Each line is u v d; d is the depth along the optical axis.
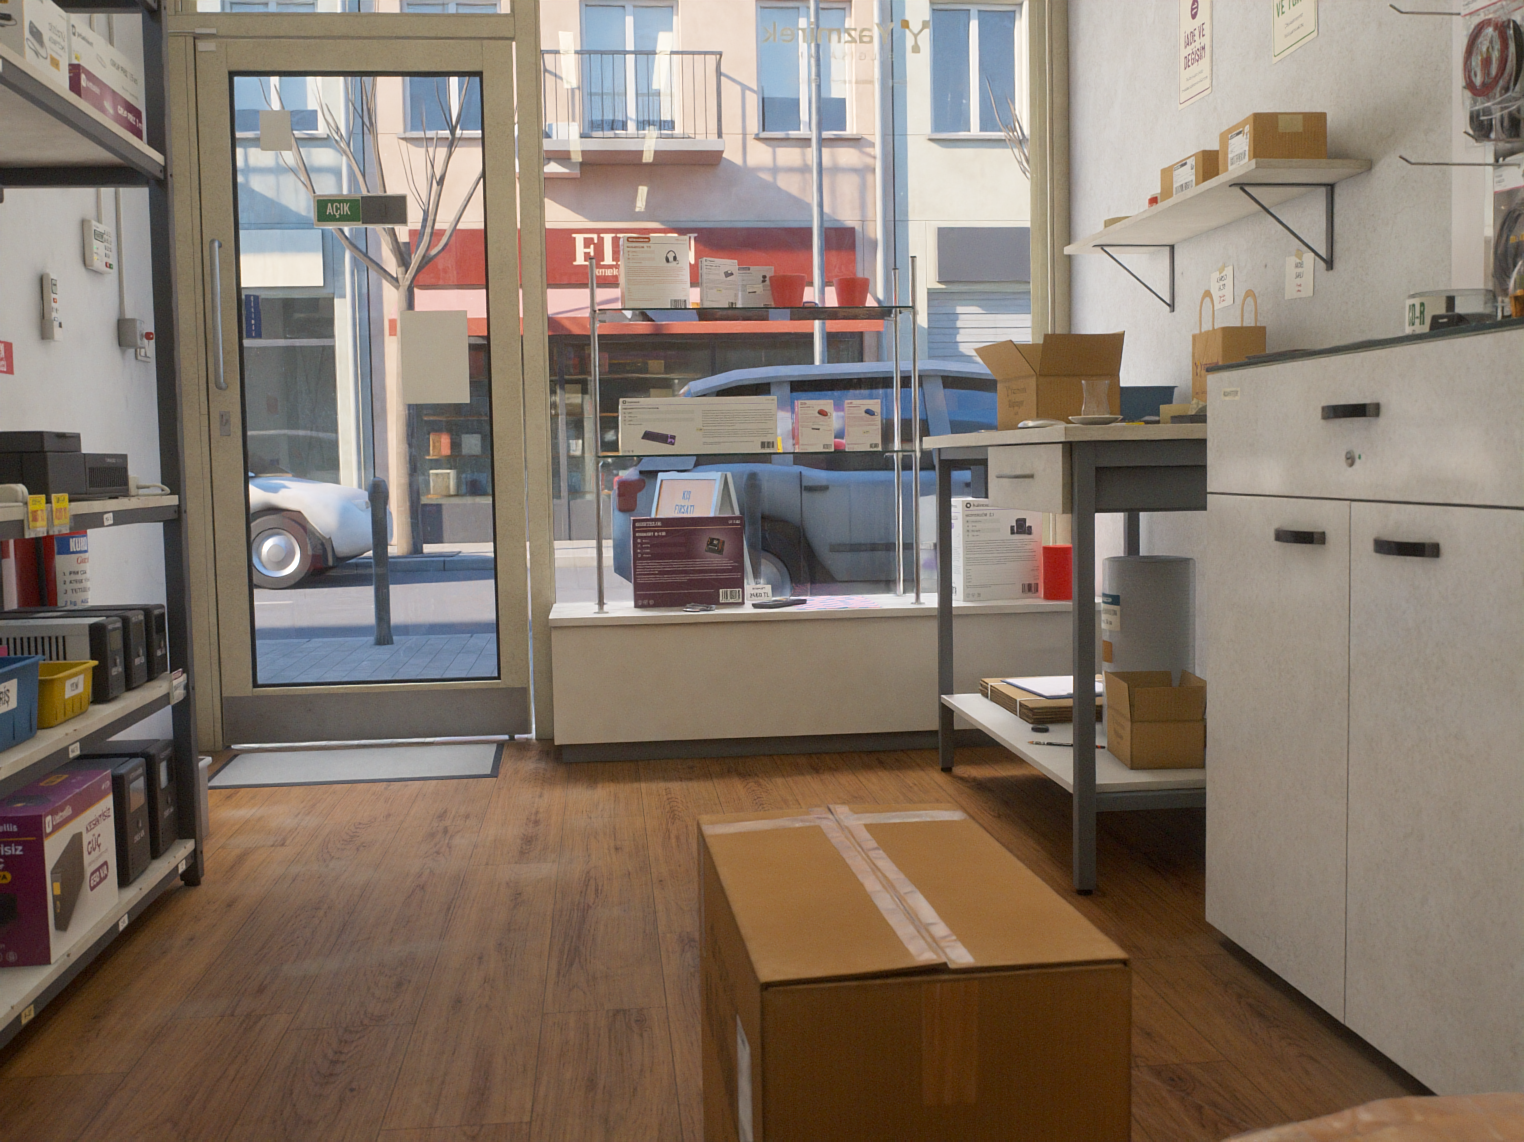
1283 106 3.237
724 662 4.290
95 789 2.518
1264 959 2.374
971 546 4.473
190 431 4.497
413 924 2.799
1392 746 1.967
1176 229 3.619
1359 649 2.049
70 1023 2.315
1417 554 1.864
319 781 4.074
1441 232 2.641
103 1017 2.339
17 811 2.287
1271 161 2.851
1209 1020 2.246
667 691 4.278
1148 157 4.043
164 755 2.953
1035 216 4.952
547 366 4.603
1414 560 1.902
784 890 1.490
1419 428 1.881
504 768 4.234
